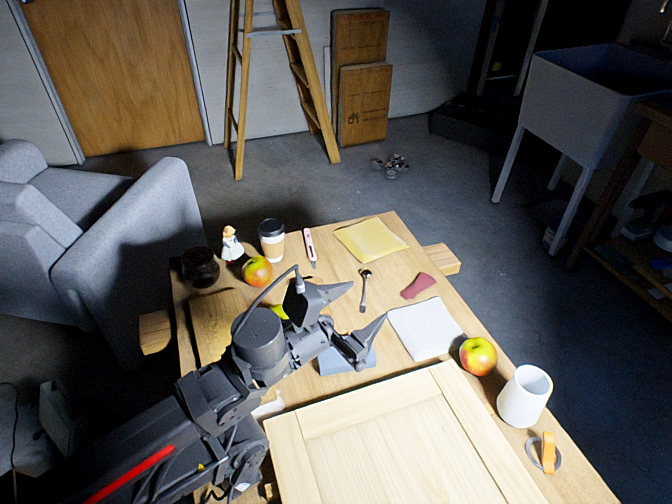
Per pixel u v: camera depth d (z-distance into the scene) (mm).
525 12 5680
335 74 2886
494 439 731
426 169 2904
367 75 2822
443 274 1144
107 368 1729
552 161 2876
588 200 2656
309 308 535
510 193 2702
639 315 1978
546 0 3367
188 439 524
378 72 2840
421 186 2748
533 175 2865
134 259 1584
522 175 2863
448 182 2787
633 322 1947
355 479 686
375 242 1160
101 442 495
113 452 486
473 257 2253
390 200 2627
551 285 2110
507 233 2406
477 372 834
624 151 1759
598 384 1710
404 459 711
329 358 859
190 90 2885
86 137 2852
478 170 2903
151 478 561
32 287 1450
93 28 2497
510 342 1852
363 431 744
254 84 2928
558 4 5701
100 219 1525
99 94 2719
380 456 714
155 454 501
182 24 2632
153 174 1747
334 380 851
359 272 1079
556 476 726
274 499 691
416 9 2984
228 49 2736
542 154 2890
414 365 880
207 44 2678
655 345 1855
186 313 972
